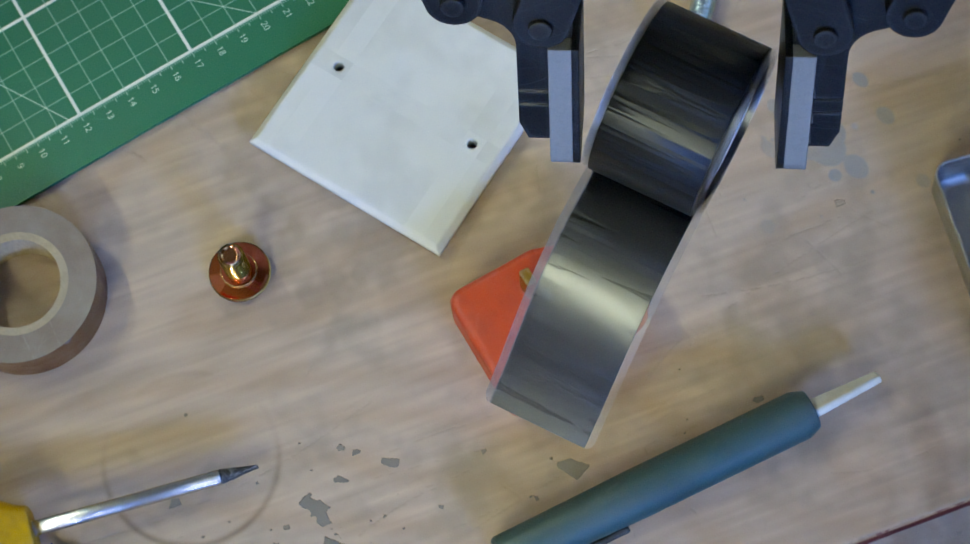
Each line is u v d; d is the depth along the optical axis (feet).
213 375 2.568
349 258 2.601
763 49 1.516
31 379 2.579
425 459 2.524
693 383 2.533
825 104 1.493
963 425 2.500
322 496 2.518
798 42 1.428
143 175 2.647
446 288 2.583
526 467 2.515
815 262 2.567
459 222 2.588
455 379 2.550
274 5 2.693
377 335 2.571
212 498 2.524
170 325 2.589
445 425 2.535
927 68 2.632
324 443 2.536
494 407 2.538
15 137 2.661
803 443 2.505
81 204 2.640
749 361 2.537
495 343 2.477
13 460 2.551
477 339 2.481
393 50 2.644
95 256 2.576
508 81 2.627
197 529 2.514
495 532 2.495
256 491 2.524
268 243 2.612
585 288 1.584
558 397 1.641
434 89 2.628
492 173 2.603
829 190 2.593
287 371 2.564
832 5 1.400
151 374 2.572
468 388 2.546
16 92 2.679
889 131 2.610
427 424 2.536
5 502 2.471
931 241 2.567
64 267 2.551
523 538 2.432
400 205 2.590
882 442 2.500
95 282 2.544
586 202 1.585
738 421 2.463
